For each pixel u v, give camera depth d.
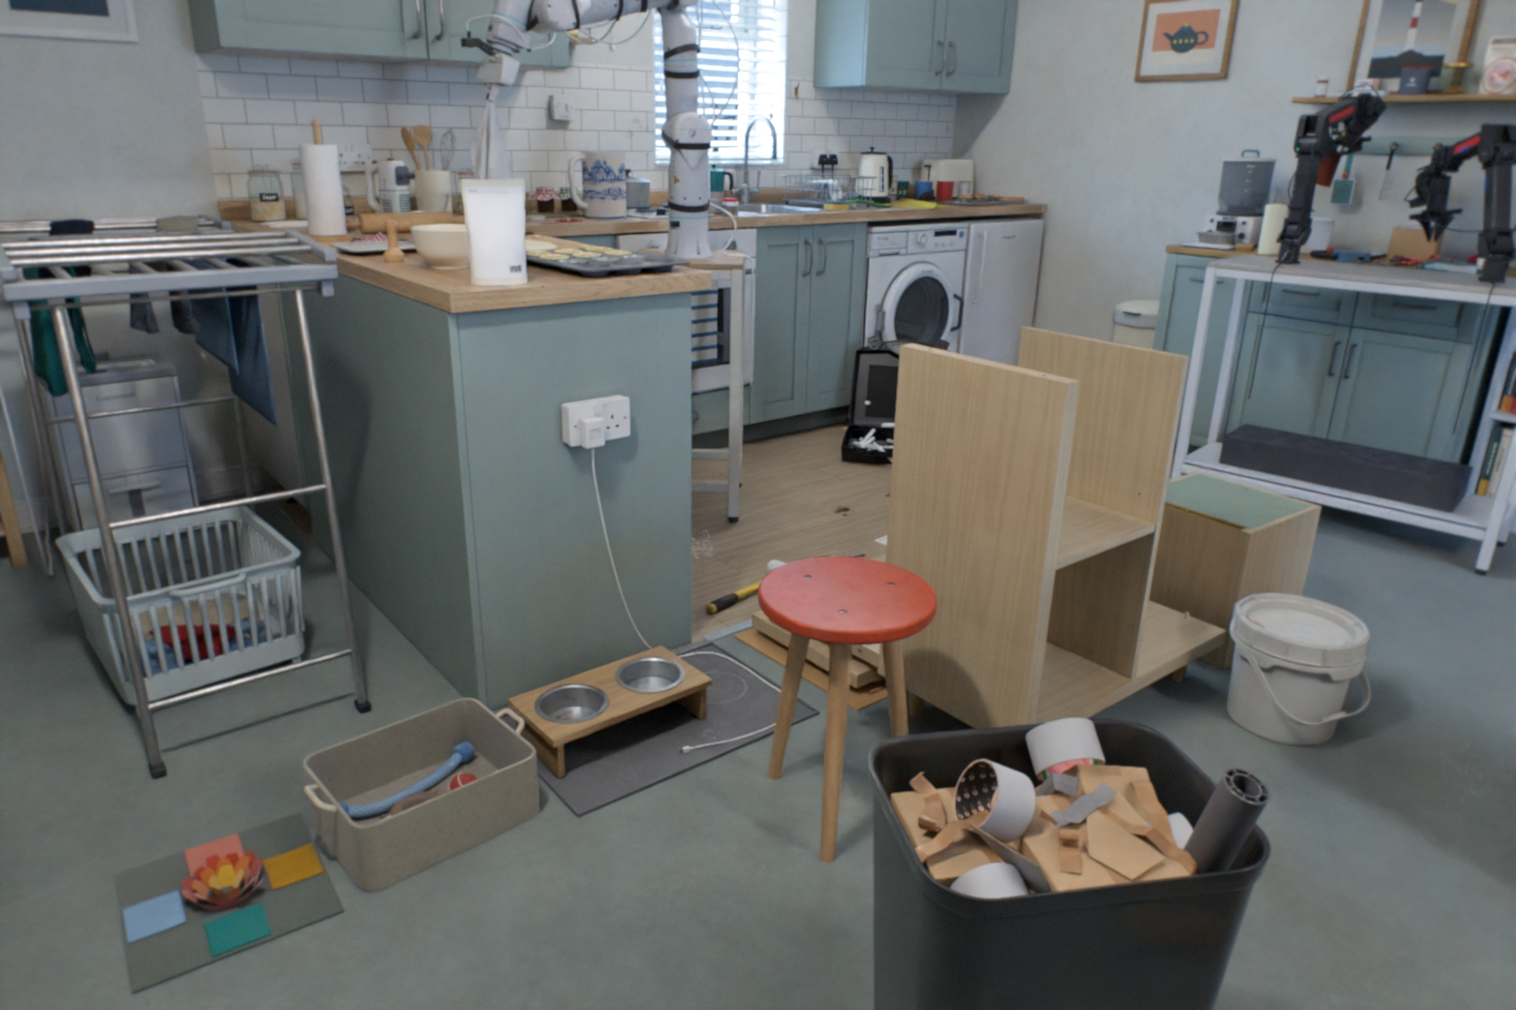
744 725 2.161
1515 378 3.279
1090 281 4.696
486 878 1.711
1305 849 1.818
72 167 2.955
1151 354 1.937
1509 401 3.304
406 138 3.371
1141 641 2.096
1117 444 2.033
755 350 3.961
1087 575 2.151
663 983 1.506
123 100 2.986
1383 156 3.661
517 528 2.115
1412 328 3.294
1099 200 4.581
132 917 1.601
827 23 4.376
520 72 3.692
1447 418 3.265
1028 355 2.161
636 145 4.063
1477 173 3.450
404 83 3.456
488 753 2.005
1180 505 2.482
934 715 2.219
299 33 2.929
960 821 1.126
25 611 2.614
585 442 2.085
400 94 3.458
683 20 2.992
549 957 1.550
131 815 1.851
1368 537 3.273
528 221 3.368
